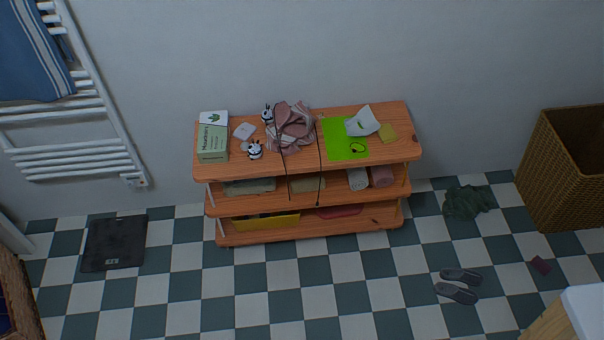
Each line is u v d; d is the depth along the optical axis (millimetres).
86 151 1905
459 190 2356
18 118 1727
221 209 1954
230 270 2179
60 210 2351
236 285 2130
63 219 2389
